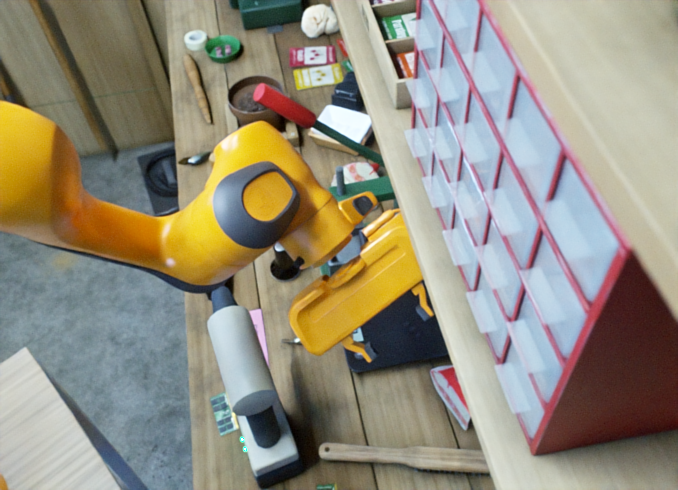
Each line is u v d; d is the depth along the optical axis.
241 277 1.259
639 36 0.328
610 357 0.451
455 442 1.039
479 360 0.641
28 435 1.071
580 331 0.429
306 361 1.140
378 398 1.090
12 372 1.142
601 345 0.434
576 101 0.303
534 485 0.569
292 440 0.976
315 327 0.813
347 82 1.511
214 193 0.689
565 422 0.532
